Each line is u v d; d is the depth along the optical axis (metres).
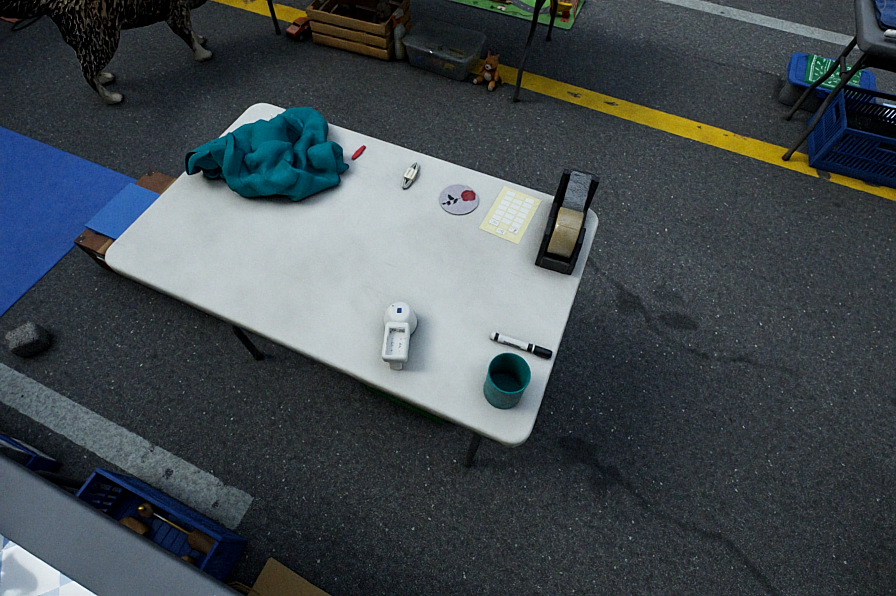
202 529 1.216
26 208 2.022
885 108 2.215
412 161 1.217
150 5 2.204
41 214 2.005
